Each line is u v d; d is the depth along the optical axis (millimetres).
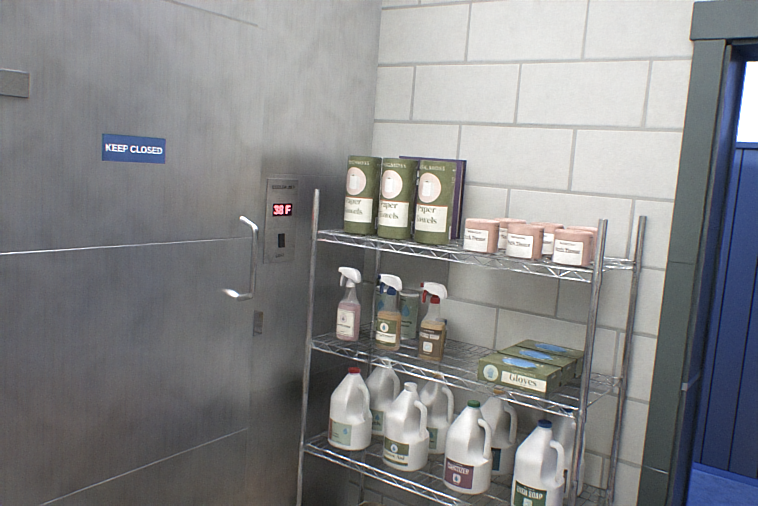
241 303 2300
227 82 2128
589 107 2393
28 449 1754
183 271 2084
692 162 2196
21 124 1633
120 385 1954
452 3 2665
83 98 1751
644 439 2338
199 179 2088
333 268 2803
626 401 2387
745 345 3879
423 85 2758
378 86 2882
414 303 2669
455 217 2582
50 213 1720
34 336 1728
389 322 2474
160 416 2085
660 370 2291
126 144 1868
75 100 1735
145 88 1894
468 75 2645
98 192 1820
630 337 2331
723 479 3960
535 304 2550
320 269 2736
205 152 2093
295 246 2597
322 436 2723
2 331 1660
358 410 2627
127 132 1867
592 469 2469
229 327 2270
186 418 2170
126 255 1914
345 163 2778
